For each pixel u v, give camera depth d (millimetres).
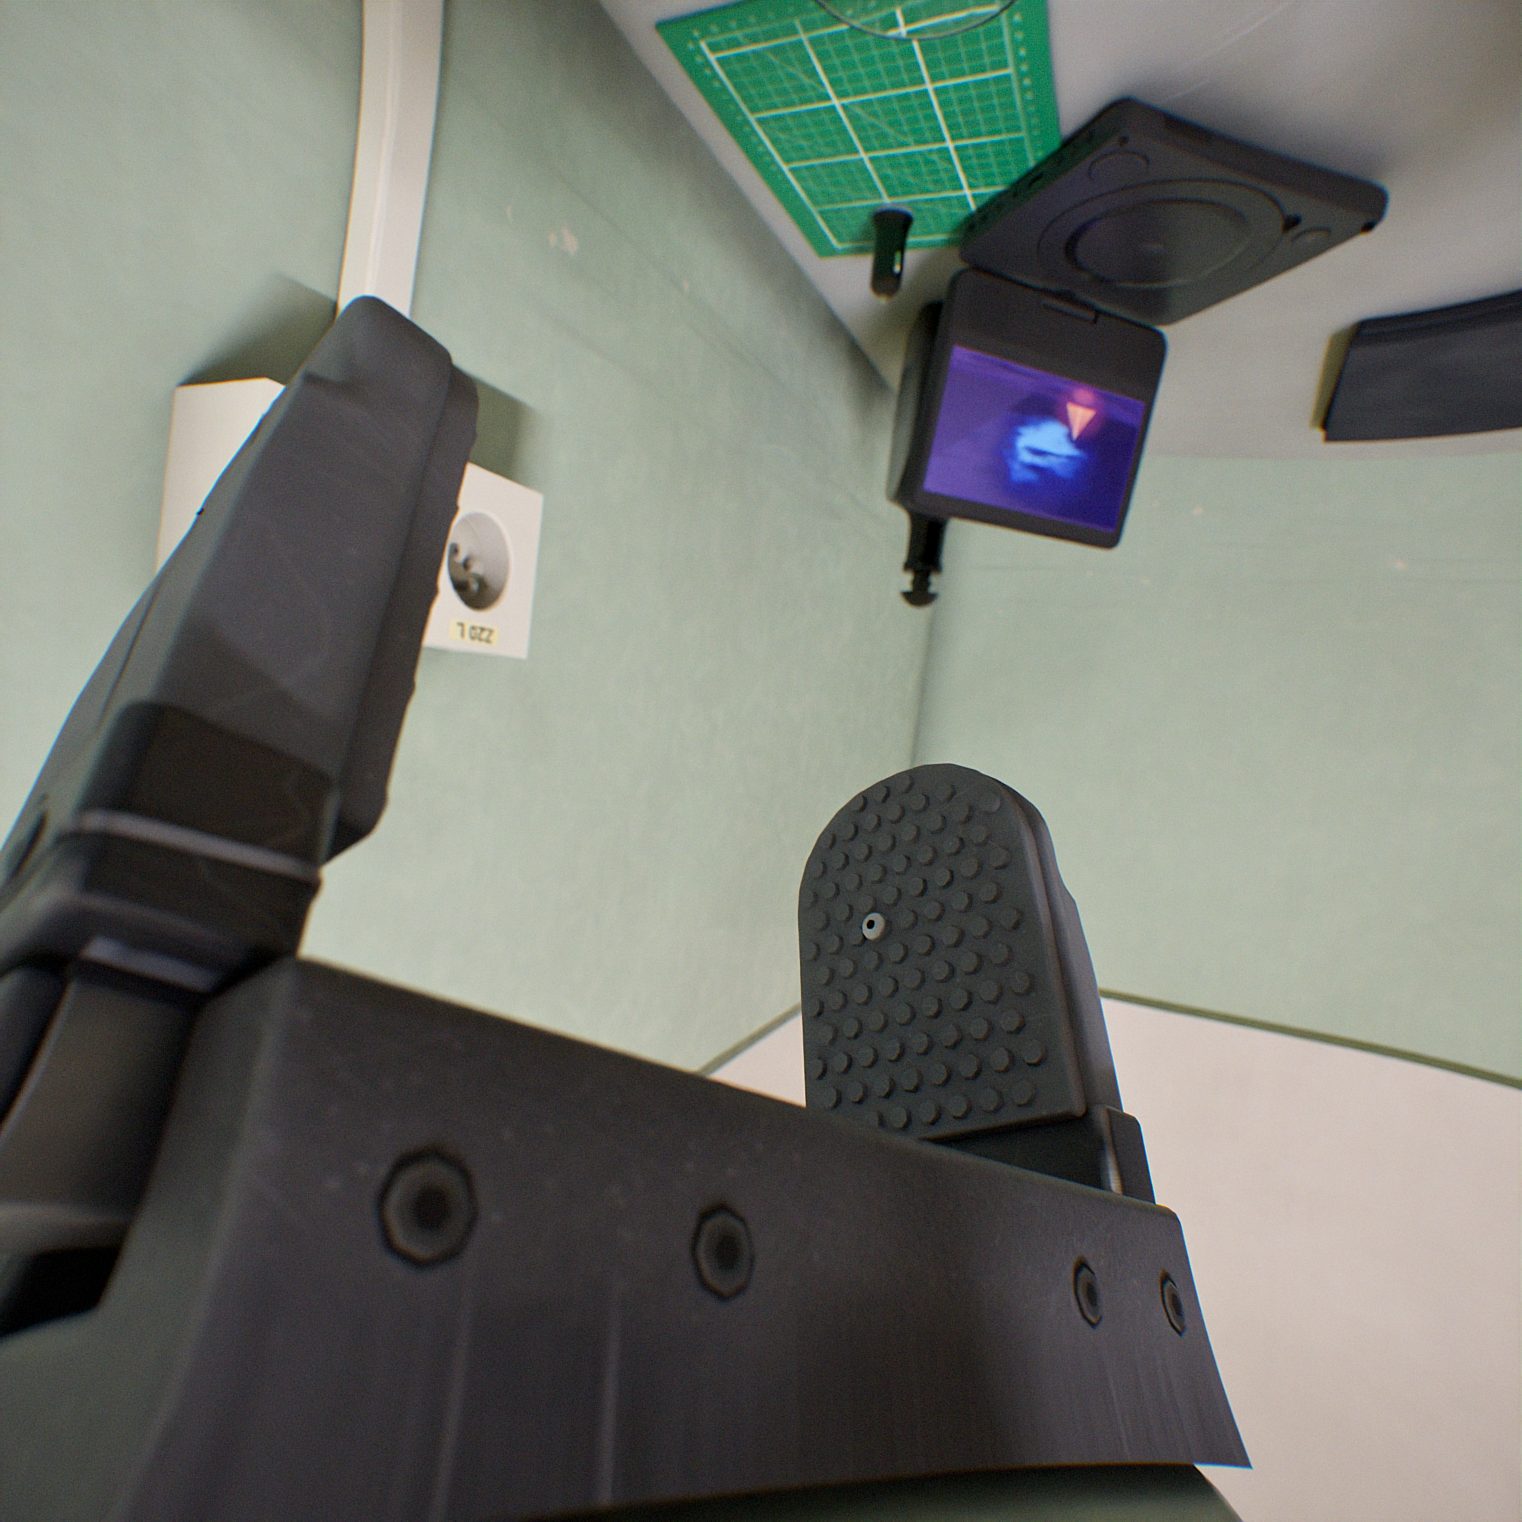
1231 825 1115
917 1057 119
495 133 418
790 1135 56
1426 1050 1029
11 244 262
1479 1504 1038
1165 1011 1144
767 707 792
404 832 427
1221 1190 1113
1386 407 751
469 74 399
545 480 486
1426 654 1031
